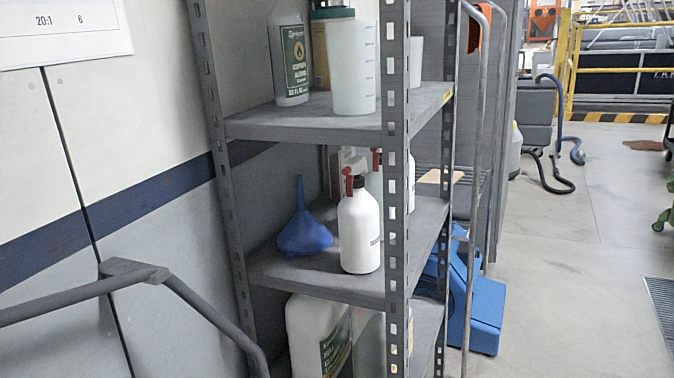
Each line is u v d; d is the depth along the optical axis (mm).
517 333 1925
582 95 6314
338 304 1140
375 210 909
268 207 1136
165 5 760
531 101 3860
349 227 908
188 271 880
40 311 514
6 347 573
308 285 929
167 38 771
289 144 1204
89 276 675
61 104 609
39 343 613
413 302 1429
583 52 6120
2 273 560
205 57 818
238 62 962
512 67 1969
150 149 761
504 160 2131
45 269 611
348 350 1217
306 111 918
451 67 1163
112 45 669
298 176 1032
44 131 591
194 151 862
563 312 2036
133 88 716
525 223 2876
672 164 3703
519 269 2385
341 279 936
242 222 1035
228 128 863
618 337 1866
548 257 2479
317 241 1048
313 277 950
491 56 1985
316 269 979
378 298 868
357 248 921
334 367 1128
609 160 3885
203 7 781
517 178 3619
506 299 2150
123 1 683
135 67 716
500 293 1981
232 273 1018
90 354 690
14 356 584
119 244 721
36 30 566
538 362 1763
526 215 2983
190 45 824
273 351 1235
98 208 678
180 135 823
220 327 721
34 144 581
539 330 1934
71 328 656
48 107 593
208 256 933
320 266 990
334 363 1125
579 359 1765
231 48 936
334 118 841
